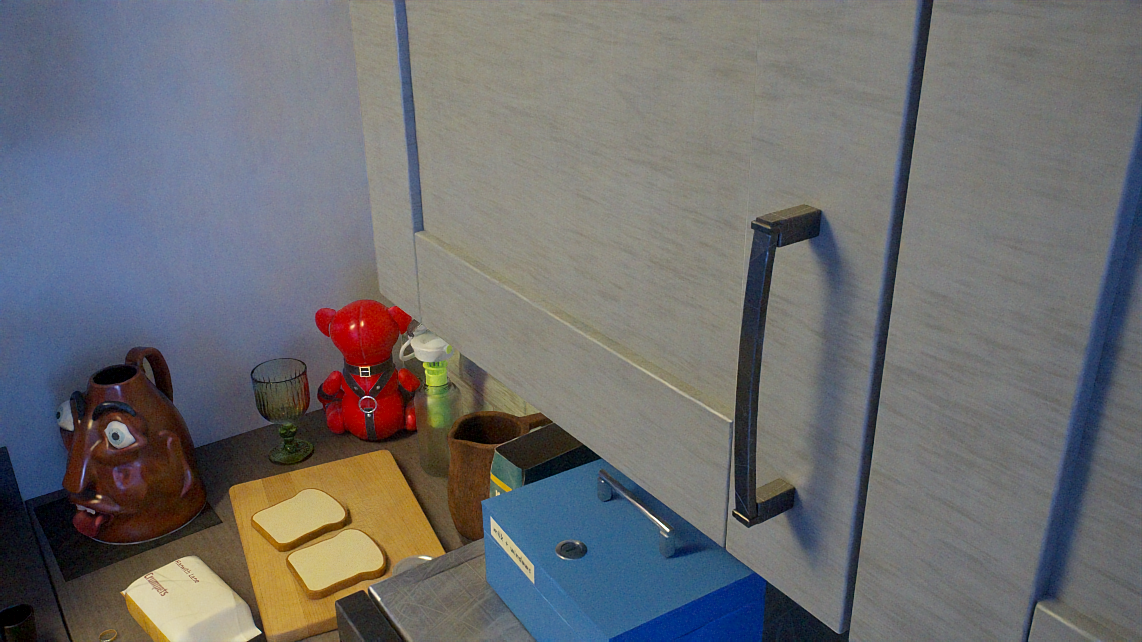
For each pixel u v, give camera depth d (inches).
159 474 55.83
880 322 18.60
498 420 55.78
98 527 55.49
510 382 31.76
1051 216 15.23
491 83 28.87
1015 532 17.22
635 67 23.23
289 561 52.70
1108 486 16.04
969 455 17.60
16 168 54.37
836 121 18.18
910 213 17.34
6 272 55.82
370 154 36.53
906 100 16.87
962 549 18.27
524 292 30.01
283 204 63.56
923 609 19.44
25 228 55.61
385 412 64.28
